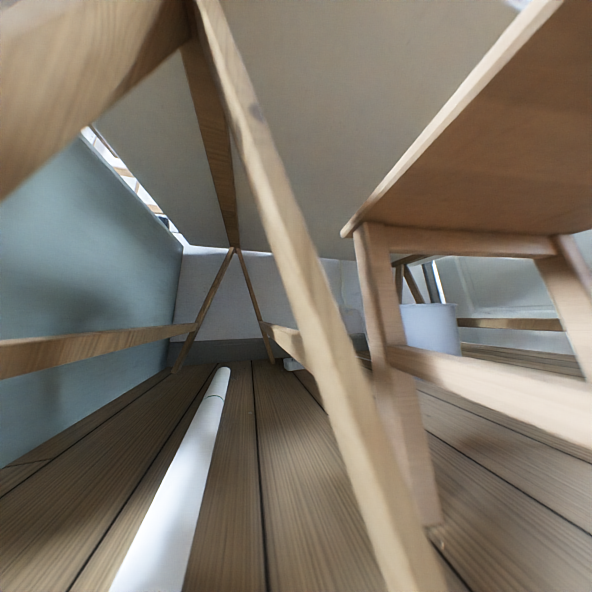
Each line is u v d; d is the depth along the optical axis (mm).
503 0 164
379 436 77
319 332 83
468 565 114
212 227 570
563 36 72
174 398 358
